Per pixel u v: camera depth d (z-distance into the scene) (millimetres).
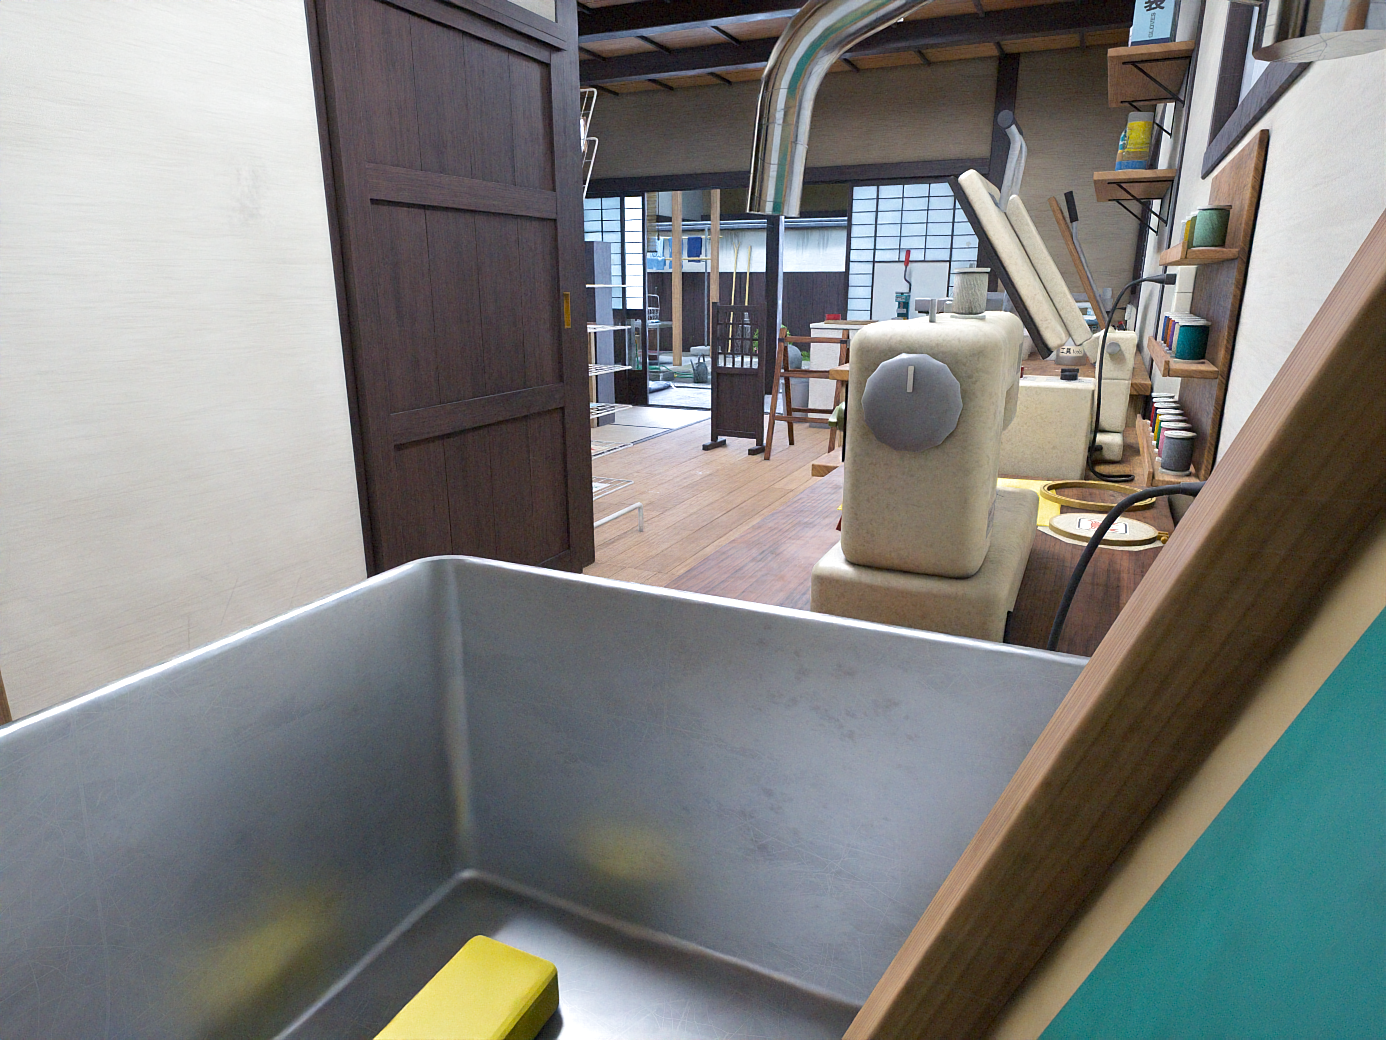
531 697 578
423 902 609
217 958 459
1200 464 952
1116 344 1641
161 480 1720
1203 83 1769
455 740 613
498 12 2381
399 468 2273
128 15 1562
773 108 265
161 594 1748
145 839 415
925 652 452
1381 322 146
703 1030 511
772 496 4306
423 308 2284
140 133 1605
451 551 2501
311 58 1914
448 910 608
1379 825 106
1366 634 134
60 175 1493
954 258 6085
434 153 2254
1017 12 4652
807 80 263
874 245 6275
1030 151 5677
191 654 429
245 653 453
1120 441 1643
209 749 440
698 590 922
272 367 1920
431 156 2245
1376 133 475
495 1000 488
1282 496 158
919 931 235
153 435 1695
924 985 216
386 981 546
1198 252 878
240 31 1759
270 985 494
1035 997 190
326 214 2003
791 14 4328
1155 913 154
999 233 1588
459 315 2414
